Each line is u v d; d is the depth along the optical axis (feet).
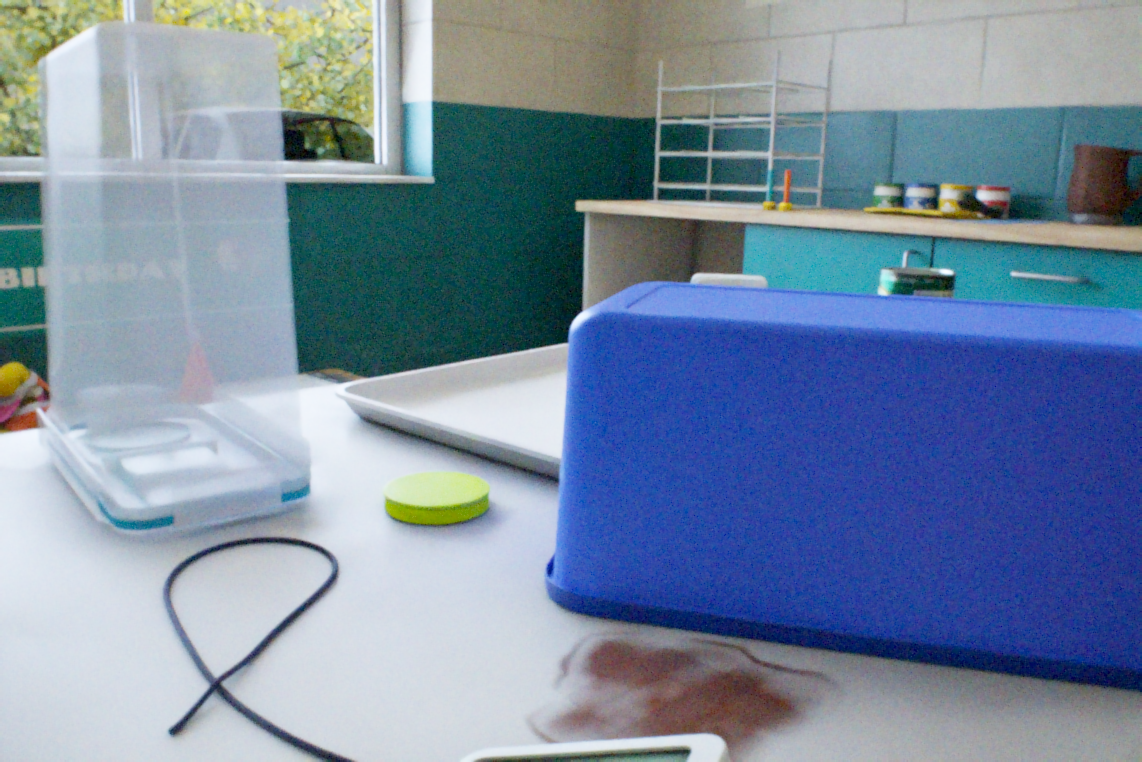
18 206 6.458
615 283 9.328
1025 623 1.188
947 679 1.181
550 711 1.094
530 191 9.656
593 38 9.866
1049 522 1.160
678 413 1.263
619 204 8.420
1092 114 7.000
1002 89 7.478
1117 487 1.131
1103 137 6.965
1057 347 1.125
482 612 1.340
